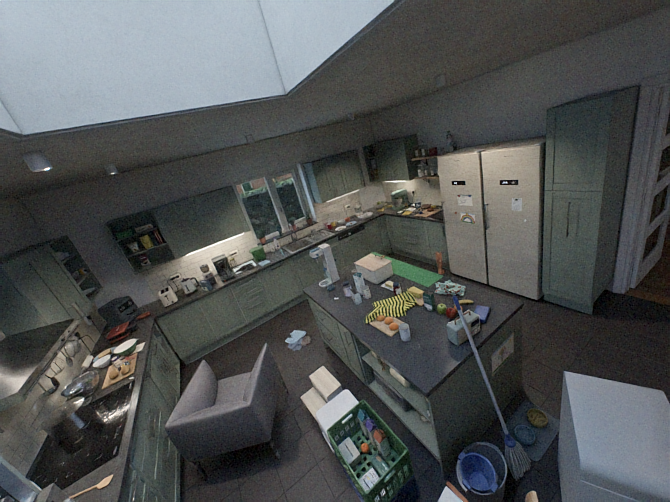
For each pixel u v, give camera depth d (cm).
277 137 437.1
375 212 525.9
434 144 425.7
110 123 118.8
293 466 219.0
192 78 129.9
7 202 277.0
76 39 107.4
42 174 202.8
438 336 189.9
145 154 242.2
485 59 226.0
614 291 303.2
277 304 427.6
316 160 468.4
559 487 168.7
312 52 118.3
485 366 186.7
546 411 209.3
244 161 417.0
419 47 134.0
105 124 118.0
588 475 111.0
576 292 281.6
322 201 466.3
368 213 518.2
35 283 206.8
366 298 255.8
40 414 199.1
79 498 146.8
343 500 190.0
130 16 114.5
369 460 185.1
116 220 322.3
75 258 301.5
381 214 506.3
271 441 218.5
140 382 225.3
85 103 112.1
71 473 161.5
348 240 472.3
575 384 140.1
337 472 207.1
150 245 351.9
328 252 291.4
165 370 297.7
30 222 299.3
